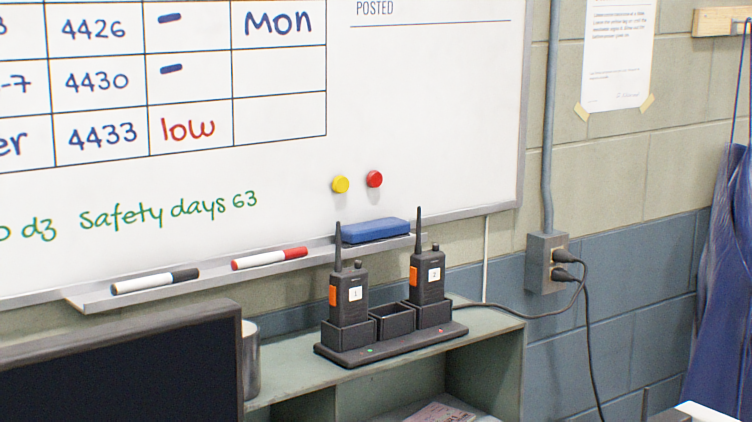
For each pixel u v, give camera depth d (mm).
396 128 1676
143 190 1410
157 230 1437
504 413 1771
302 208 1589
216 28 1429
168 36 1385
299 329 1652
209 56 1431
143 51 1367
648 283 2254
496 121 1820
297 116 1546
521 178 1888
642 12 2041
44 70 1289
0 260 1304
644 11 2044
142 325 1106
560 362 2114
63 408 1061
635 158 2129
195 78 1424
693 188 2286
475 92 1772
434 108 1720
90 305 1320
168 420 1145
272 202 1551
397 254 1761
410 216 1737
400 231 1647
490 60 1779
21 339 1363
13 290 1324
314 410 1531
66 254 1359
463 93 1755
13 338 1356
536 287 1961
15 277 1322
